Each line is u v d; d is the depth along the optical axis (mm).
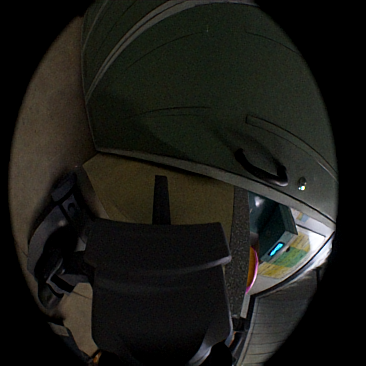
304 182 63
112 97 228
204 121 147
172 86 142
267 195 129
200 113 142
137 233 51
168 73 131
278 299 743
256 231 356
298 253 334
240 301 65
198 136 166
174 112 165
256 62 54
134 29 89
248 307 1068
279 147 87
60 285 153
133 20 72
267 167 113
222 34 55
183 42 88
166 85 145
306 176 58
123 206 198
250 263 110
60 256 201
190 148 186
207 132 153
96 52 147
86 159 506
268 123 85
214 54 81
